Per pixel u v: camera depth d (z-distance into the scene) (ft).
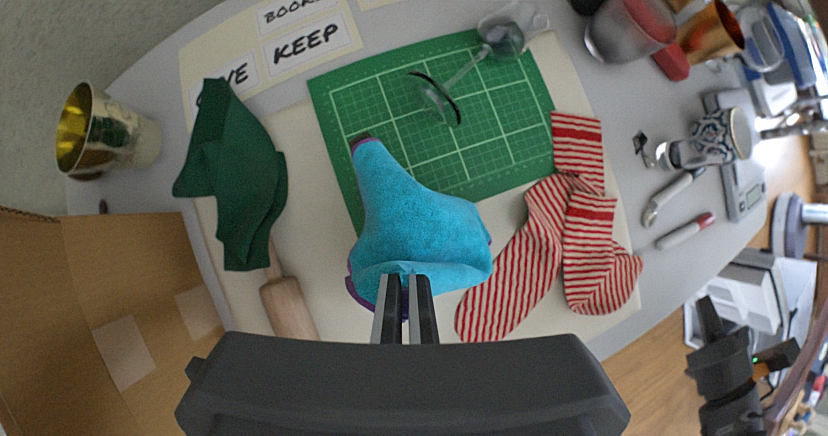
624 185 1.034
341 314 0.970
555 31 0.998
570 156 0.995
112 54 0.799
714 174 1.082
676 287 1.074
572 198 0.983
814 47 1.304
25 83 0.387
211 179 0.824
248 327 0.947
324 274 0.963
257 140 0.855
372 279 0.454
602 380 0.182
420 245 0.655
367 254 0.681
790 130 0.936
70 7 0.375
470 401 0.174
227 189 0.865
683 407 3.904
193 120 0.905
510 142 0.986
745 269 1.800
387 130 0.956
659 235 1.056
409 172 0.965
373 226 0.662
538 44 0.994
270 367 0.187
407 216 0.641
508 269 0.998
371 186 0.665
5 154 0.471
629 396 3.739
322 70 0.943
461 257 0.708
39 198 1.083
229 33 0.904
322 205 0.957
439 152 0.970
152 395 0.481
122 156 0.689
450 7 0.968
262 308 0.949
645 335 3.711
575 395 0.171
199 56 0.897
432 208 0.648
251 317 0.947
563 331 1.028
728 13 0.701
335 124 0.944
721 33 0.698
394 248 0.651
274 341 0.213
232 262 0.886
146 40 0.901
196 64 0.897
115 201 0.882
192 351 0.721
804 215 3.068
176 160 0.908
